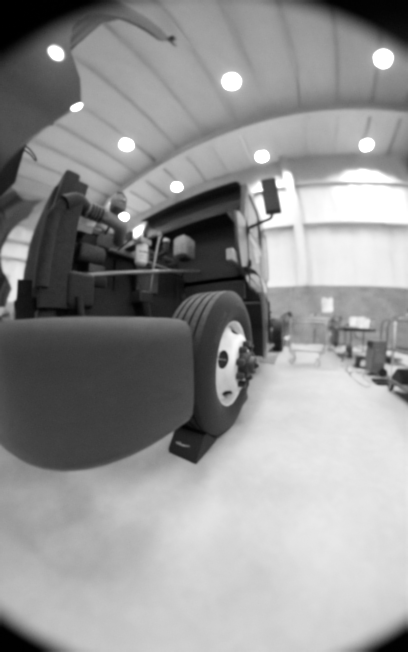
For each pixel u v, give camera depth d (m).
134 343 0.370
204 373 0.775
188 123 4.164
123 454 0.344
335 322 5.016
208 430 0.870
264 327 1.689
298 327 6.671
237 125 4.118
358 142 3.384
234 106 3.292
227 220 1.712
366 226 4.803
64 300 0.664
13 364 0.207
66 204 0.557
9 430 0.203
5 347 0.202
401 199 3.590
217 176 7.747
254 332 1.772
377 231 4.587
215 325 0.850
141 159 5.984
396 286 4.441
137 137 4.558
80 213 0.649
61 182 0.510
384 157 3.340
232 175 7.480
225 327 0.980
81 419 0.275
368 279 5.118
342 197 5.085
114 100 2.439
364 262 5.125
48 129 2.478
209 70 1.780
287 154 5.507
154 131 4.397
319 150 4.710
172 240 2.193
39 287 0.547
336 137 3.559
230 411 1.113
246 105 3.192
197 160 6.480
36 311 0.591
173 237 2.106
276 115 3.308
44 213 0.579
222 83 2.297
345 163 4.528
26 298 0.575
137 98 2.614
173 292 1.933
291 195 5.877
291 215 6.399
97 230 1.085
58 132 2.864
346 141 3.625
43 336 0.240
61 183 0.506
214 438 0.984
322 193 5.501
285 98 2.564
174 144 5.251
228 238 1.821
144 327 0.403
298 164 5.711
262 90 2.419
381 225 4.422
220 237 1.867
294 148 5.024
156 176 7.455
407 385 1.068
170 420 0.471
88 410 0.285
